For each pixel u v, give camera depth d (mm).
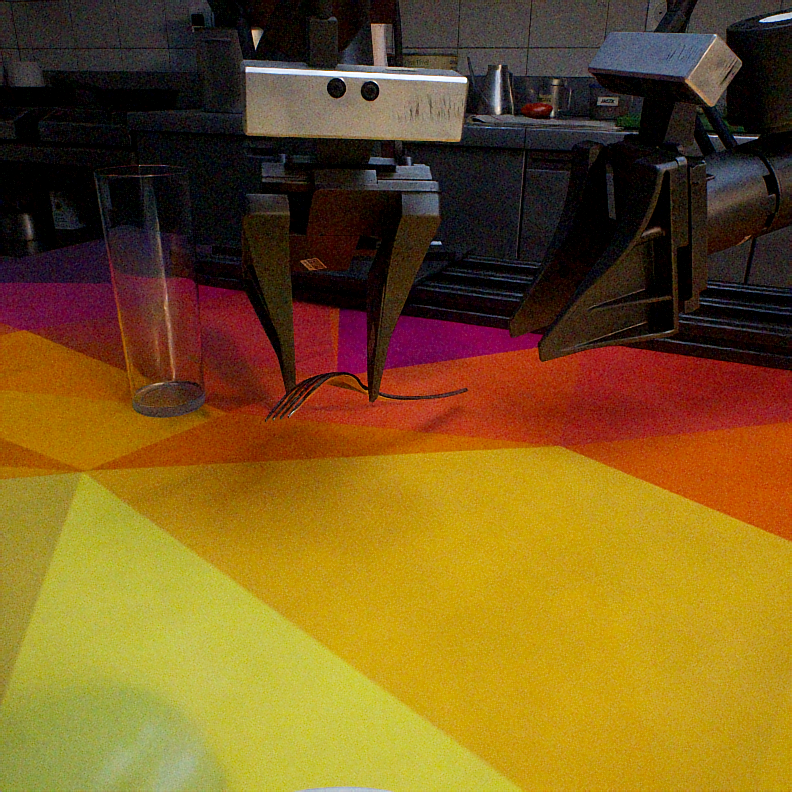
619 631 315
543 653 302
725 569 356
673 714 274
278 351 414
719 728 268
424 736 263
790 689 286
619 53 411
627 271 420
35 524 383
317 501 408
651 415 519
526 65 2048
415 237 355
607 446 474
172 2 2398
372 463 449
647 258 420
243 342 650
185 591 335
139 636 308
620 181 435
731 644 308
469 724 268
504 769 251
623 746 260
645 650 304
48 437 475
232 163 1862
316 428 493
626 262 417
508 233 1648
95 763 251
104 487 419
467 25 2069
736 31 410
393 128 300
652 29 1889
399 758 254
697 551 369
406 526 386
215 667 292
